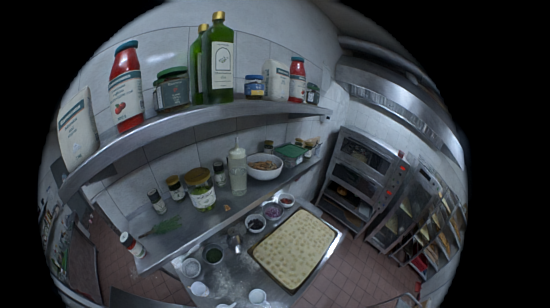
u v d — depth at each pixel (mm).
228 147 597
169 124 173
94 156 94
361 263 1451
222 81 216
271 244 840
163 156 408
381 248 1390
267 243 842
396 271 1150
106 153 112
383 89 479
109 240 1515
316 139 1158
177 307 574
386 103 867
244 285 661
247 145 670
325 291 1258
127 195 360
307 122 933
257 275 707
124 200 357
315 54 507
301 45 407
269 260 757
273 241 851
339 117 1409
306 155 735
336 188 1985
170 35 119
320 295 1230
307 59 522
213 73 193
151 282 1232
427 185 557
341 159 1458
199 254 787
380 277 1194
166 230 379
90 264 809
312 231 908
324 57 566
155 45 120
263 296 598
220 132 523
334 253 1639
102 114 153
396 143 1114
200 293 600
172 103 178
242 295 617
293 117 715
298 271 697
